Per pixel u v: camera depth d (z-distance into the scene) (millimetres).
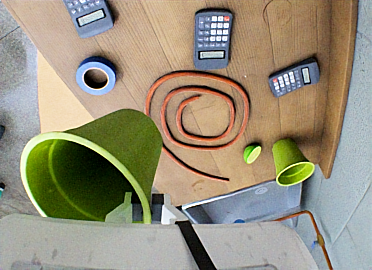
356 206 659
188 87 546
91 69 487
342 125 626
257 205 1414
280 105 630
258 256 136
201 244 136
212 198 964
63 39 429
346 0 375
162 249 135
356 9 373
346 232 781
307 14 449
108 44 453
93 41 444
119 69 498
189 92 565
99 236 136
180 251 135
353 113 543
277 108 637
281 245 144
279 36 483
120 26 431
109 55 471
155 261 126
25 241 121
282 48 505
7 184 2208
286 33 479
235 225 161
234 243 145
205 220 1309
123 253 128
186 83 546
